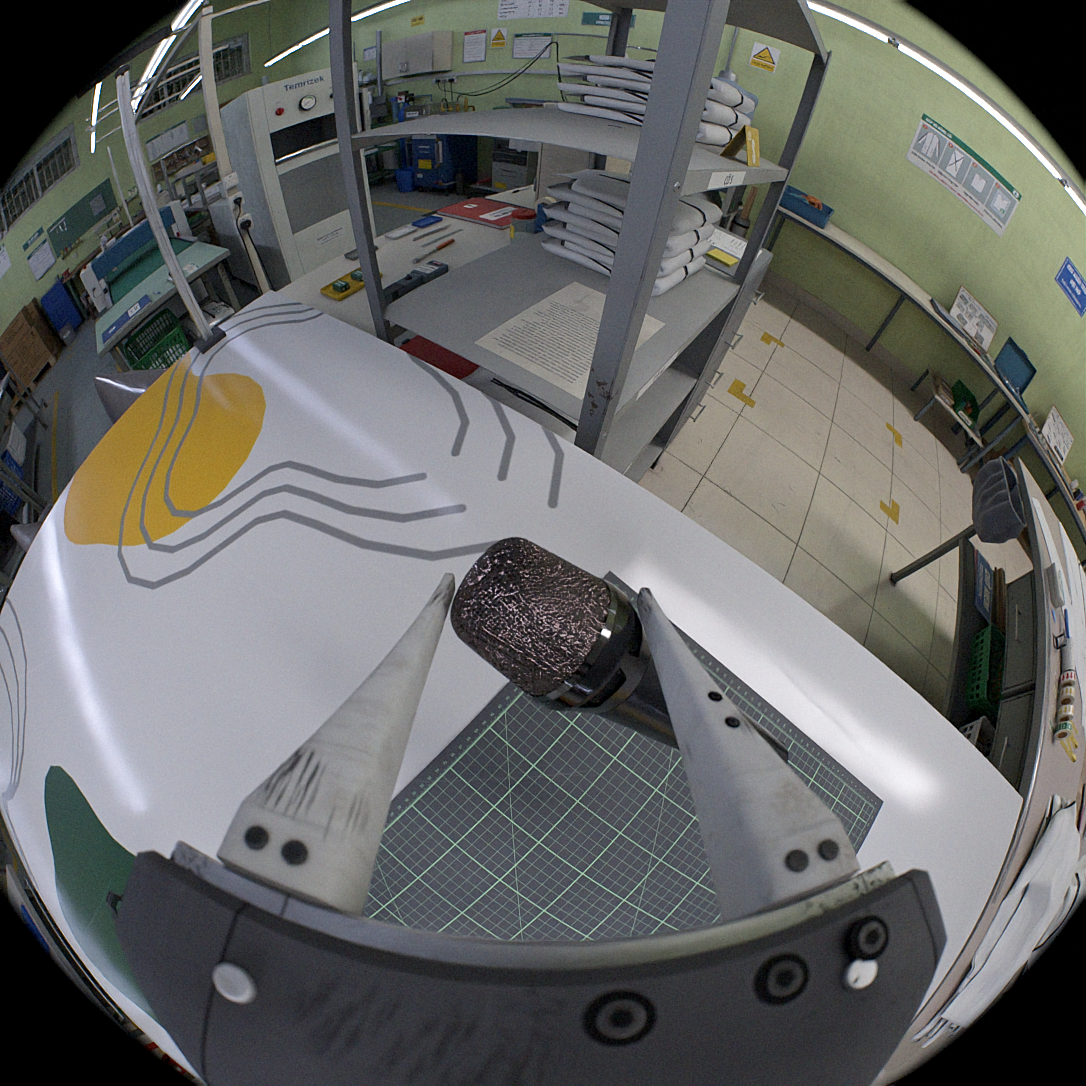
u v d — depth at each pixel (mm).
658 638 113
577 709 123
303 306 570
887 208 1428
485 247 925
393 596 365
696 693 86
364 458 430
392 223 2583
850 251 1560
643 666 127
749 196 1789
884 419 1987
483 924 236
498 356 591
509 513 413
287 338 527
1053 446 1236
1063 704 306
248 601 345
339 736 64
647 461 1405
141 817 209
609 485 438
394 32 1599
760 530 1489
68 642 270
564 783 302
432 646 106
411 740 309
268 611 343
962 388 1793
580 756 314
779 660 364
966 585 905
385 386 482
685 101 158
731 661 362
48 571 301
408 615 358
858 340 2420
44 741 188
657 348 636
